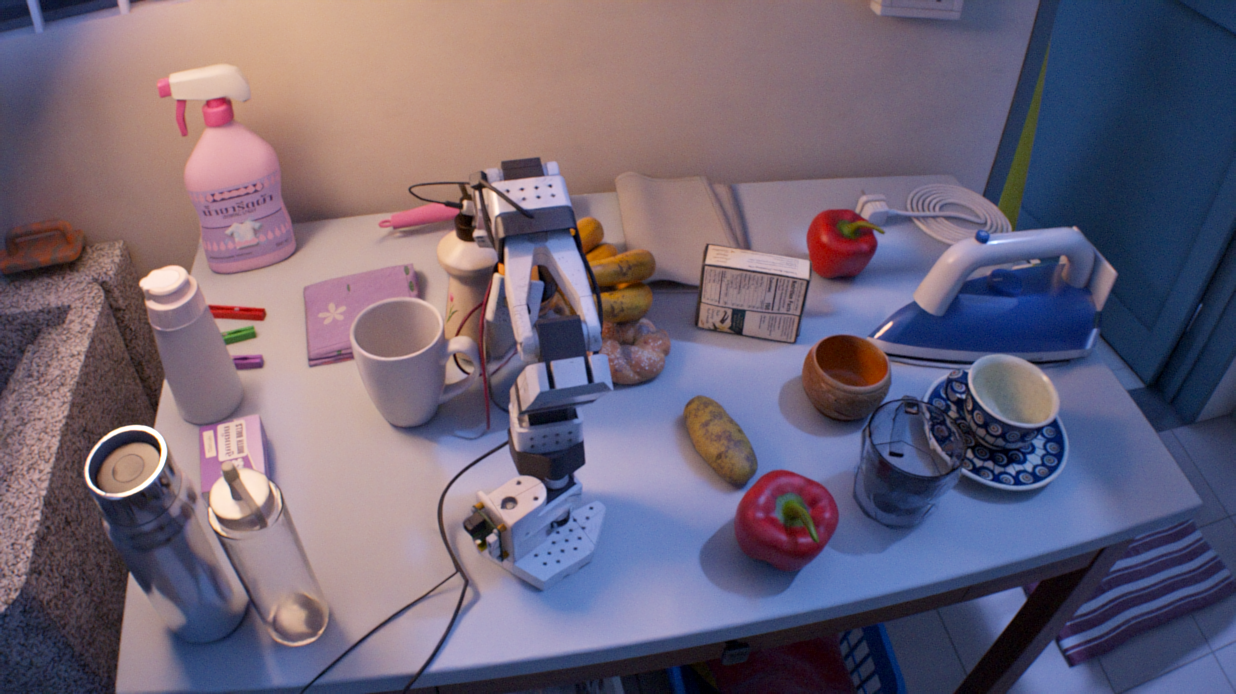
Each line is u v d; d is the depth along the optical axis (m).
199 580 0.573
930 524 0.741
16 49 0.797
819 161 1.165
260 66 0.905
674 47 1.005
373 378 0.739
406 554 0.699
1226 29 1.550
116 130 0.907
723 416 0.781
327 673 0.615
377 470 0.761
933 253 1.042
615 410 0.828
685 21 0.983
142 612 0.634
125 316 0.996
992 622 1.549
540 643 0.647
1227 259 1.744
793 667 1.237
